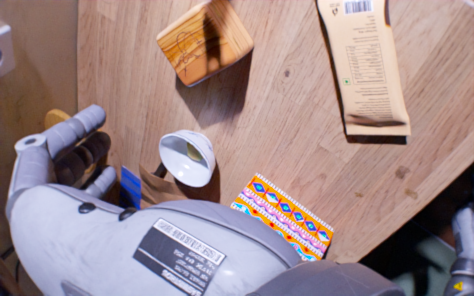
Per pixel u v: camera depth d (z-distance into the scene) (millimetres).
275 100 488
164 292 82
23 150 166
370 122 412
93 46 624
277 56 448
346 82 391
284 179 563
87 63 661
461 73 338
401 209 476
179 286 80
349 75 385
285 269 83
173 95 586
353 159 475
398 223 492
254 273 79
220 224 88
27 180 140
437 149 400
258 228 90
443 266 1381
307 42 416
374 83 373
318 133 482
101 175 226
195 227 87
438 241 1548
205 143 570
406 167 437
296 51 431
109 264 91
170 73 562
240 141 566
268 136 531
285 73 456
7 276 620
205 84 537
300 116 482
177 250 83
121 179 838
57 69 644
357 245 560
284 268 83
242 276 79
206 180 594
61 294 112
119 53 598
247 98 511
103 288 93
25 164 151
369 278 74
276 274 81
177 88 573
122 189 864
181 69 467
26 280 990
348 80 389
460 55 329
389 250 1406
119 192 886
